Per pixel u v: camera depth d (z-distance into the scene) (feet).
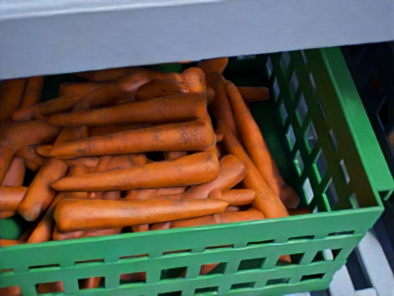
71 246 1.484
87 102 2.180
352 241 1.753
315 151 2.030
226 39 0.802
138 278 1.835
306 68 2.047
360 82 2.319
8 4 0.685
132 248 1.549
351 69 2.387
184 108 2.074
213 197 2.002
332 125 1.872
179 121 2.117
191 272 1.752
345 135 1.785
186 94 2.092
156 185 1.940
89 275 1.644
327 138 1.920
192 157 1.949
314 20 0.809
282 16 0.789
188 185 2.090
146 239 1.519
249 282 2.039
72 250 1.502
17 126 2.073
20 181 2.118
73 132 2.106
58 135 2.142
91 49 0.763
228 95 2.273
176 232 1.516
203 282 1.823
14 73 0.768
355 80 2.360
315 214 1.580
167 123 2.143
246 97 2.328
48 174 2.006
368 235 2.206
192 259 1.669
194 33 0.780
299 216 1.572
